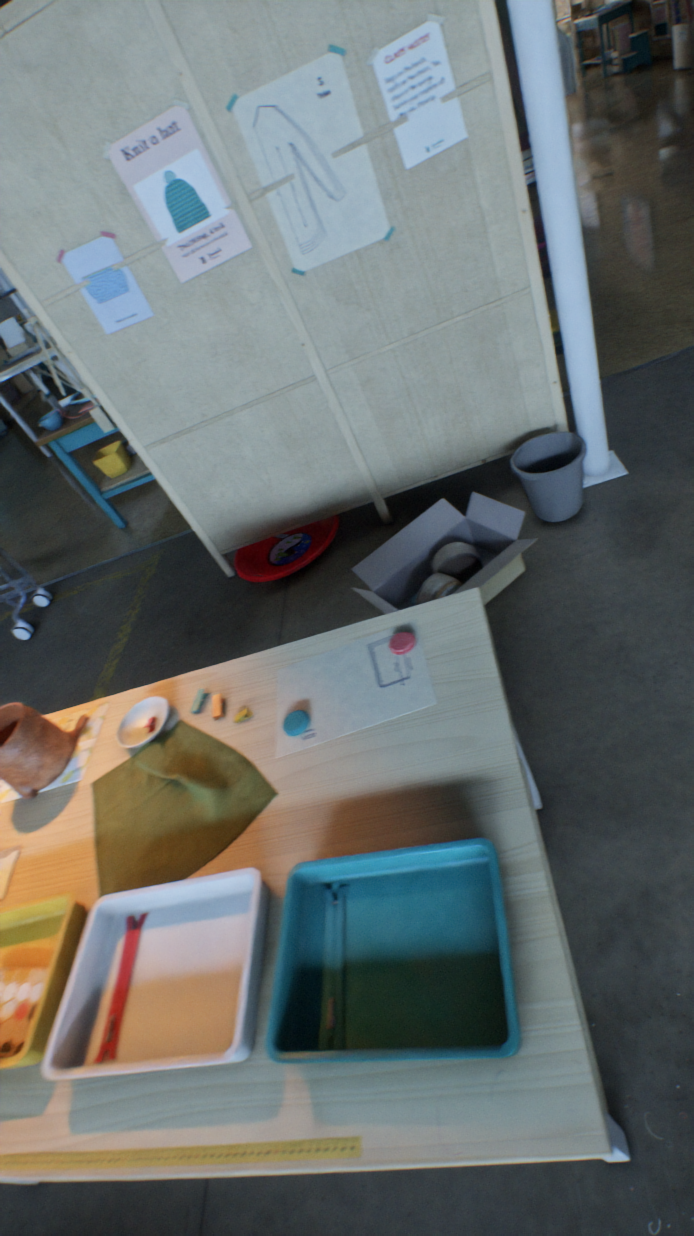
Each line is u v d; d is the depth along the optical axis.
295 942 0.747
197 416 2.428
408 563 2.295
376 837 0.827
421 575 2.360
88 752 1.203
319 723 1.017
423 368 2.305
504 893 0.710
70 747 1.211
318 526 3.048
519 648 1.986
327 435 2.496
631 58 9.103
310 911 0.783
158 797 1.039
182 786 1.036
